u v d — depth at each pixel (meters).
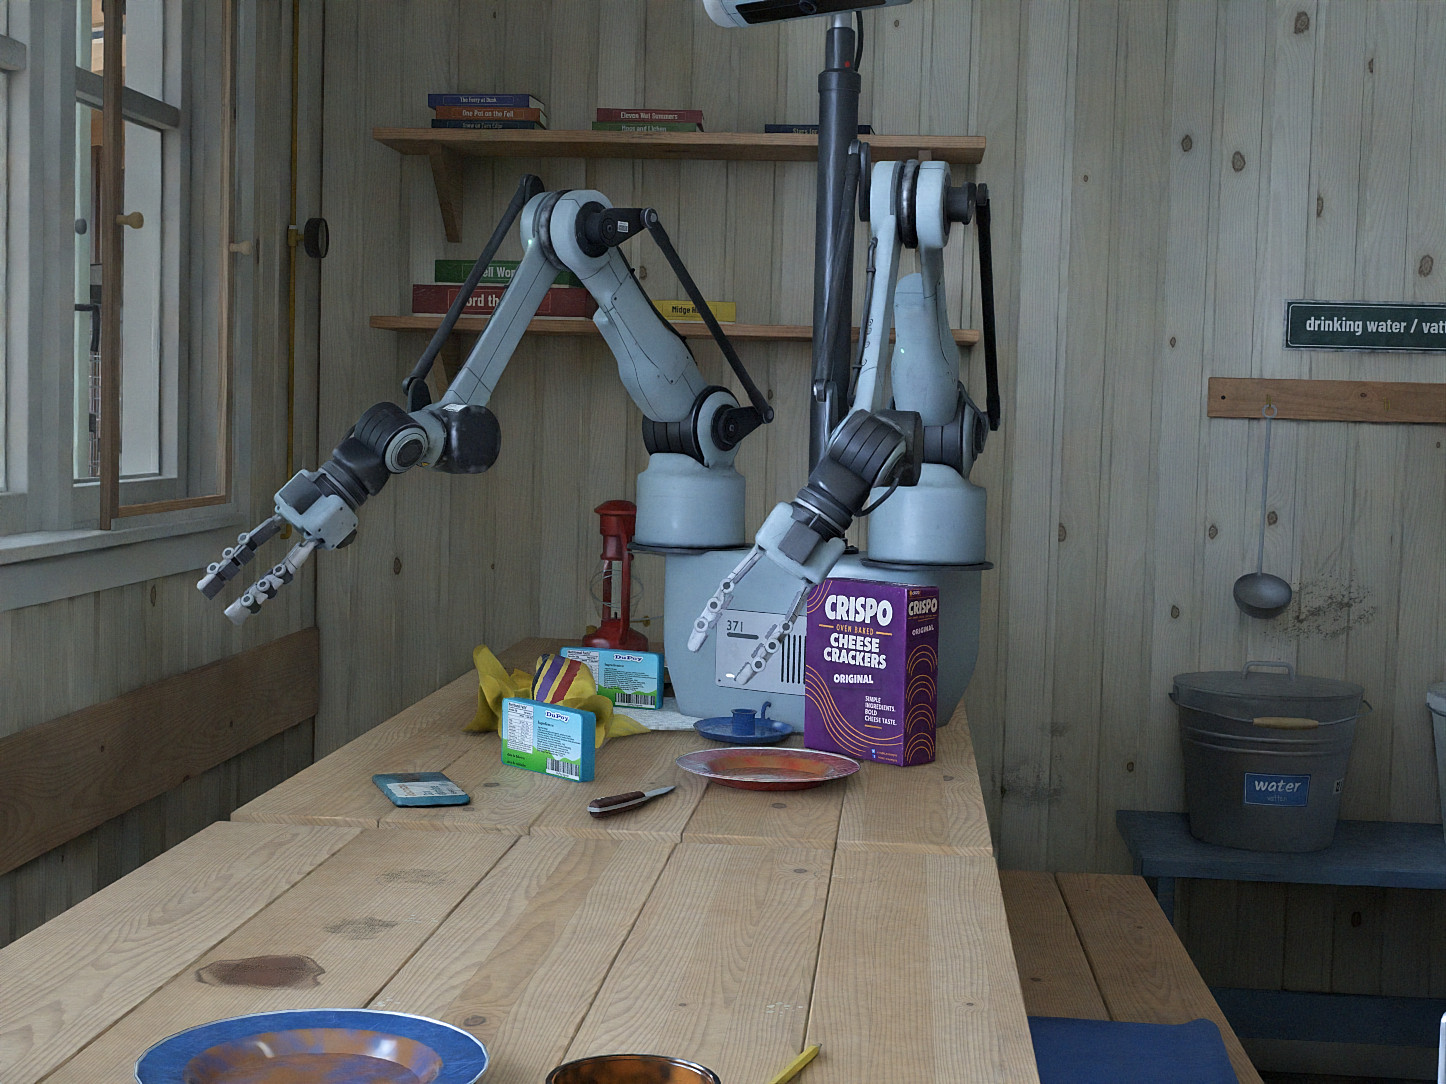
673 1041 1.343
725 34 3.619
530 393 3.691
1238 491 3.586
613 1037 1.348
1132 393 3.593
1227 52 3.542
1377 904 3.615
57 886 2.627
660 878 1.805
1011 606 3.635
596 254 2.537
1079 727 3.638
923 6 3.588
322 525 2.280
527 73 3.656
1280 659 3.598
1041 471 3.616
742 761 2.352
